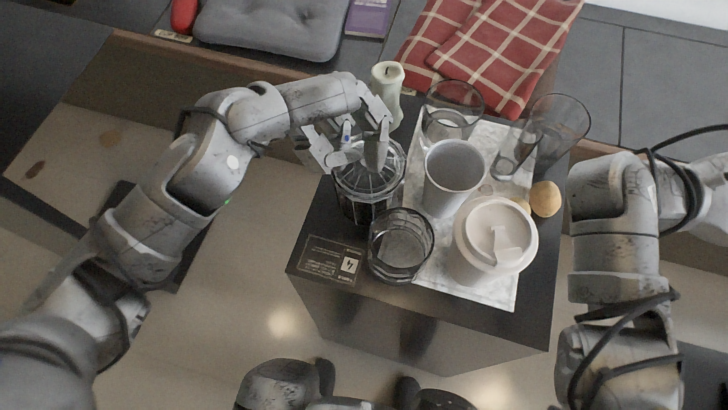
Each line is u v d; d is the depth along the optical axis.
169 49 1.069
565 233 1.347
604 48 1.081
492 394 1.151
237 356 1.185
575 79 1.036
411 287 0.568
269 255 1.313
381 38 1.085
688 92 1.022
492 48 1.006
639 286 0.292
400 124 0.682
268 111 0.345
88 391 0.170
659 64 1.059
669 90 1.024
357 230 0.603
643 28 1.112
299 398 0.520
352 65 1.047
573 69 1.050
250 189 1.410
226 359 1.182
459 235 0.466
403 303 0.559
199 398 1.139
